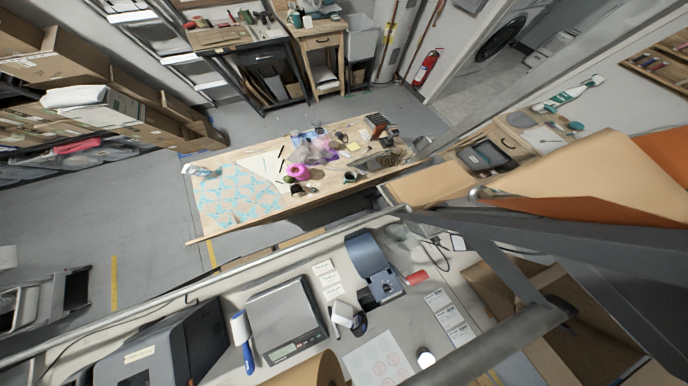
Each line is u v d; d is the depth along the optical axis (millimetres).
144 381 352
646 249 86
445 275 583
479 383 1001
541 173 230
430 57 1588
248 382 463
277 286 537
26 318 1010
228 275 351
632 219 155
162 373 358
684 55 665
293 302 503
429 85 1888
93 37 1140
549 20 2266
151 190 1571
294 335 471
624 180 215
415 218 386
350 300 547
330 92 1998
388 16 1425
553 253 132
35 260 1311
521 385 1074
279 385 178
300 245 379
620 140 257
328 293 554
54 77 976
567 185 216
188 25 1169
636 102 834
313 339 484
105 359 369
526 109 1094
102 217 1459
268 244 1395
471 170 1584
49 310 1058
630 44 770
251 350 477
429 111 2077
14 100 1028
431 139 630
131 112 1160
